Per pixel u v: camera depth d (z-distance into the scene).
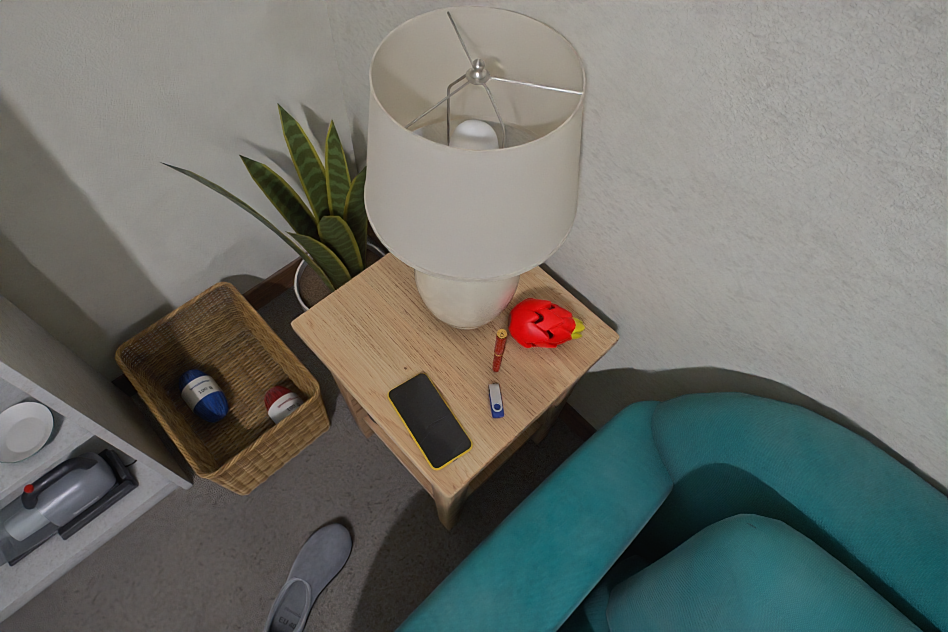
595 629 0.925
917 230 0.575
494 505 1.414
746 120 0.641
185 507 1.386
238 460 1.230
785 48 0.565
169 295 1.390
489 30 0.710
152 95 1.039
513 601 0.772
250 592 1.303
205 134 1.168
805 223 0.663
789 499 0.696
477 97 0.819
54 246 1.098
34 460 1.003
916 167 0.541
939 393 0.665
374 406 0.937
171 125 1.103
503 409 0.942
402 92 0.757
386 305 1.028
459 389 0.956
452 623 0.757
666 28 0.646
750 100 0.624
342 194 1.285
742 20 0.579
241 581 1.313
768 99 0.608
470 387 0.959
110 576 1.308
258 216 1.059
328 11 1.176
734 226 0.741
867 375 0.726
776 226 0.694
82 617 1.267
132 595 1.292
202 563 1.328
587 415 1.417
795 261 0.704
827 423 0.741
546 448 1.487
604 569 0.808
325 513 1.391
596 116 0.804
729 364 0.910
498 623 0.758
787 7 0.542
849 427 0.801
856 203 0.605
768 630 0.586
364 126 1.374
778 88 0.593
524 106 0.806
